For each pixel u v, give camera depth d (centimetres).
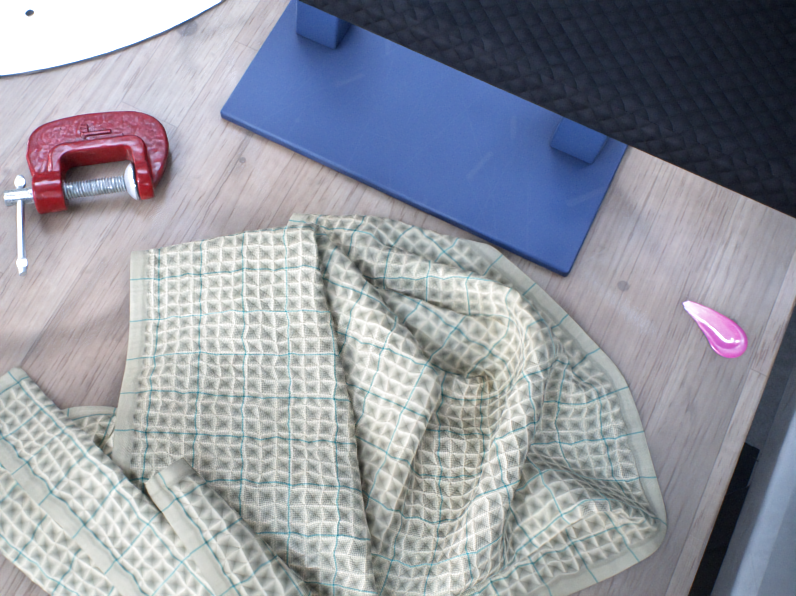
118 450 51.5
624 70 8.6
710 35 8.9
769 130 8.4
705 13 9.0
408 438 52.2
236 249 57.3
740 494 70.6
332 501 51.1
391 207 60.7
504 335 56.1
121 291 58.6
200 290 57.0
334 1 8.9
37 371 56.8
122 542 50.1
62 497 51.0
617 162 61.1
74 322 57.8
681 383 57.0
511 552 52.4
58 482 51.2
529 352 52.9
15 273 58.9
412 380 53.2
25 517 51.5
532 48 8.6
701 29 8.9
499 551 51.0
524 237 59.3
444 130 61.7
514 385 52.6
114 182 59.2
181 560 49.2
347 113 62.1
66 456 51.7
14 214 60.2
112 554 50.2
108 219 60.2
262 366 54.9
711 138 8.3
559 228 59.5
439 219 60.5
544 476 52.8
